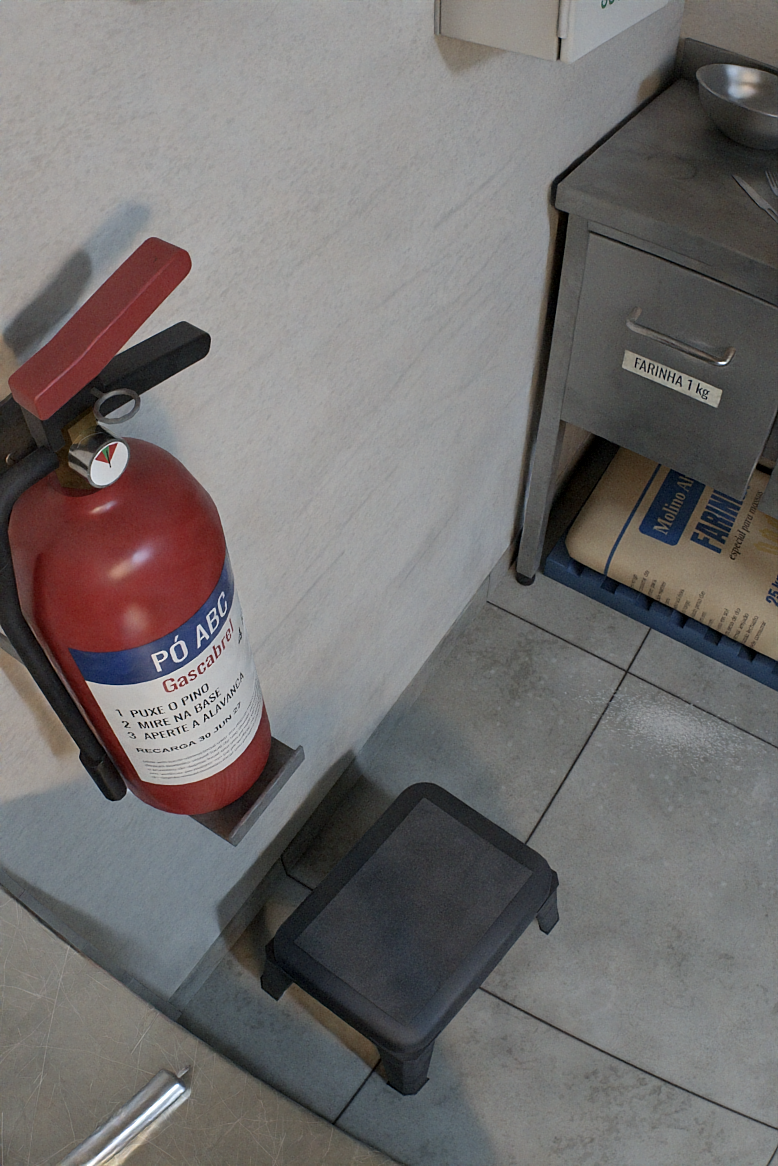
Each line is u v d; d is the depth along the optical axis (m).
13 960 0.567
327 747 1.382
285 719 1.181
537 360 1.431
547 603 1.816
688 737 1.633
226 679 0.610
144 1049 0.534
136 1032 0.541
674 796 1.563
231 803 0.751
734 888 1.451
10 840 0.734
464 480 1.378
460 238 0.987
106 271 0.555
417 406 1.099
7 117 0.422
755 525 1.703
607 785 1.581
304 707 1.221
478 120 0.889
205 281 0.649
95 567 0.486
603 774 1.594
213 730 0.633
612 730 1.646
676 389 1.266
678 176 1.147
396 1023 1.092
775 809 1.537
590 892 1.461
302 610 1.075
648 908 1.439
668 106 1.298
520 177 1.050
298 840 1.453
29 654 0.523
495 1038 1.313
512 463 1.563
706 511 1.723
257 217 0.664
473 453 1.359
